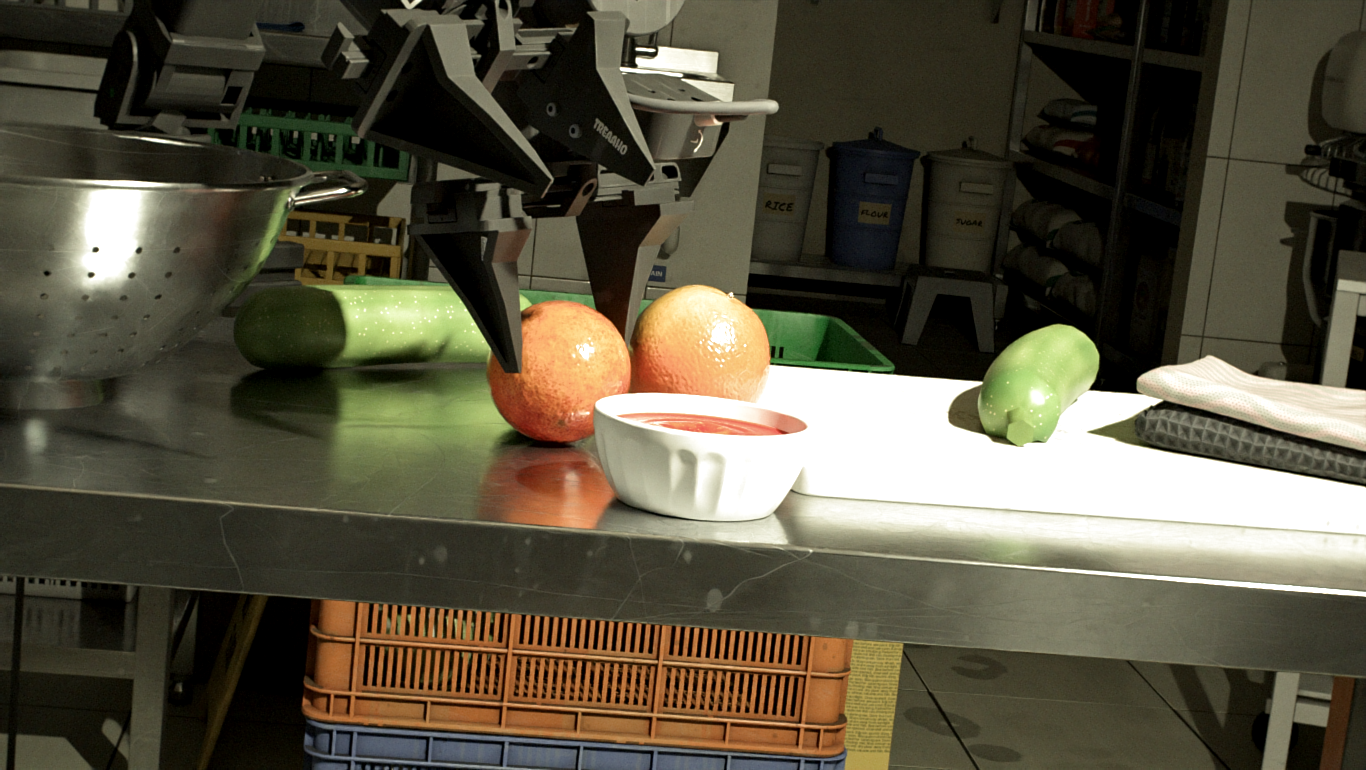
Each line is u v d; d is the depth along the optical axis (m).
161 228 1.140
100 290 1.142
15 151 1.357
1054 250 8.409
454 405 1.334
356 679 2.721
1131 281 7.474
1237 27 5.493
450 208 1.186
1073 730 3.880
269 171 1.311
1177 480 1.255
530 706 2.735
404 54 1.031
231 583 1.068
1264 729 3.847
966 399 1.438
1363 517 1.241
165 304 1.172
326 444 1.199
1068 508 1.217
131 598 3.298
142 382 1.307
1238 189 5.567
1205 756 3.816
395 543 1.071
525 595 1.081
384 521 1.069
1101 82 8.773
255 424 1.228
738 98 5.423
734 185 5.460
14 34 4.560
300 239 4.743
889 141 8.745
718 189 5.459
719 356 1.274
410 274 4.764
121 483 1.073
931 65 8.705
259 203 1.184
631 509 1.127
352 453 1.184
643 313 1.298
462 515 1.080
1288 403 1.360
